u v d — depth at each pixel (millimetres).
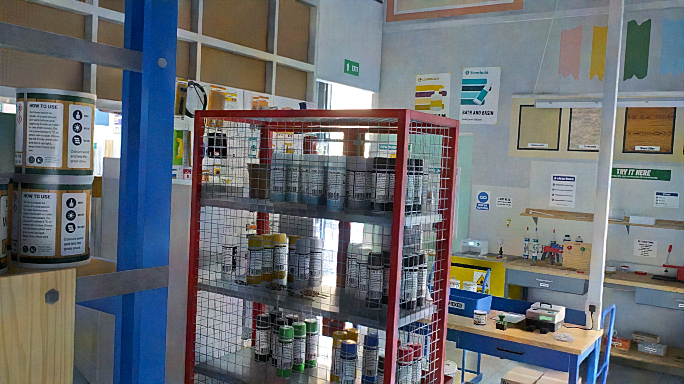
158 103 823
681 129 5517
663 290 5013
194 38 4838
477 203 6567
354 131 2648
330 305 2331
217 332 2886
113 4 4315
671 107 5555
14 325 669
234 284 2626
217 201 2553
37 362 694
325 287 2661
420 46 6931
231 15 5276
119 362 852
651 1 5633
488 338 3485
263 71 5668
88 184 855
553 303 6167
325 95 12453
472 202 6598
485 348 3495
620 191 5785
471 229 6610
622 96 5782
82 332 3204
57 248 820
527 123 6276
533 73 6237
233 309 2966
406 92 7038
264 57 5536
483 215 6533
